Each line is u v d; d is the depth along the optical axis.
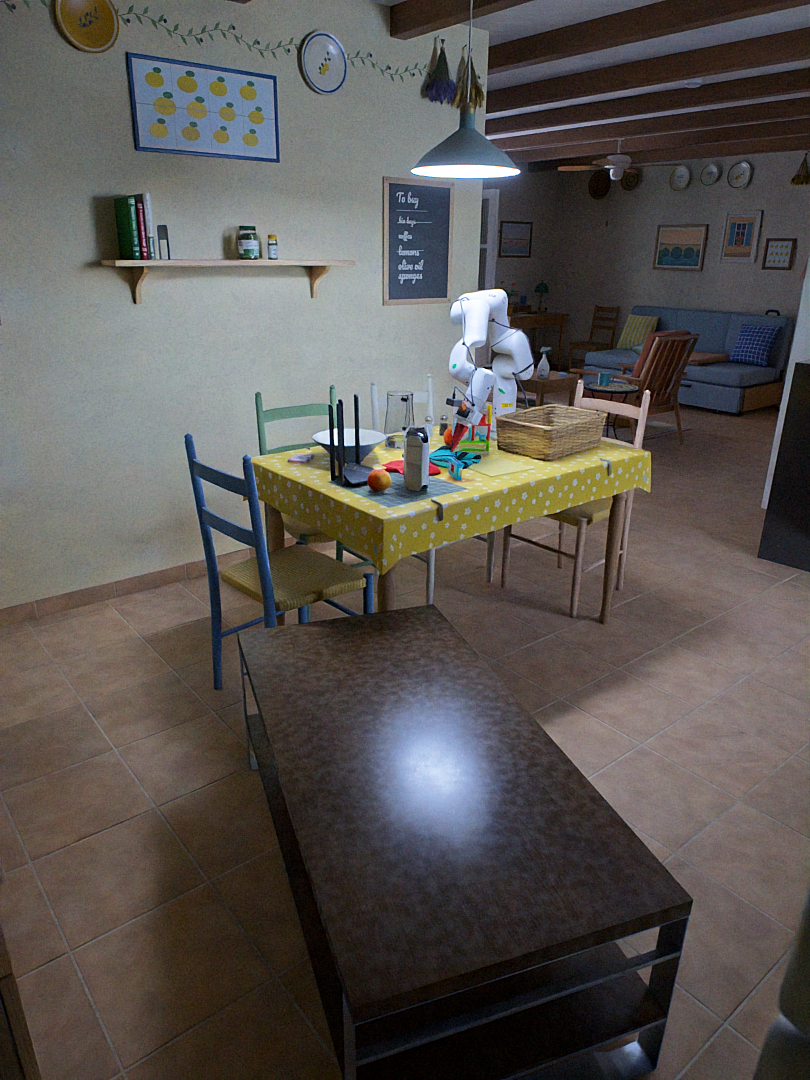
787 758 2.318
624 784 2.198
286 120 3.186
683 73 4.008
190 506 3.436
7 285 2.715
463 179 3.862
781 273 7.475
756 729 2.460
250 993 1.562
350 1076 1.155
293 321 3.490
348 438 2.780
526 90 4.818
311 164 3.316
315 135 3.288
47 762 2.257
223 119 3.012
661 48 3.930
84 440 3.051
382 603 2.294
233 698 2.596
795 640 3.035
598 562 3.242
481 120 3.824
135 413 3.150
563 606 3.306
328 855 1.341
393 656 2.006
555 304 9.754
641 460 2.854
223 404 3.391
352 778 1.539
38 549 3.062
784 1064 0.387
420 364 4.044
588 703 2.594
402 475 2.525
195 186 3.031
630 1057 1.434
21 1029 0.890
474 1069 1.261
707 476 5.283
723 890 1.830
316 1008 1.531
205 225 3.103
